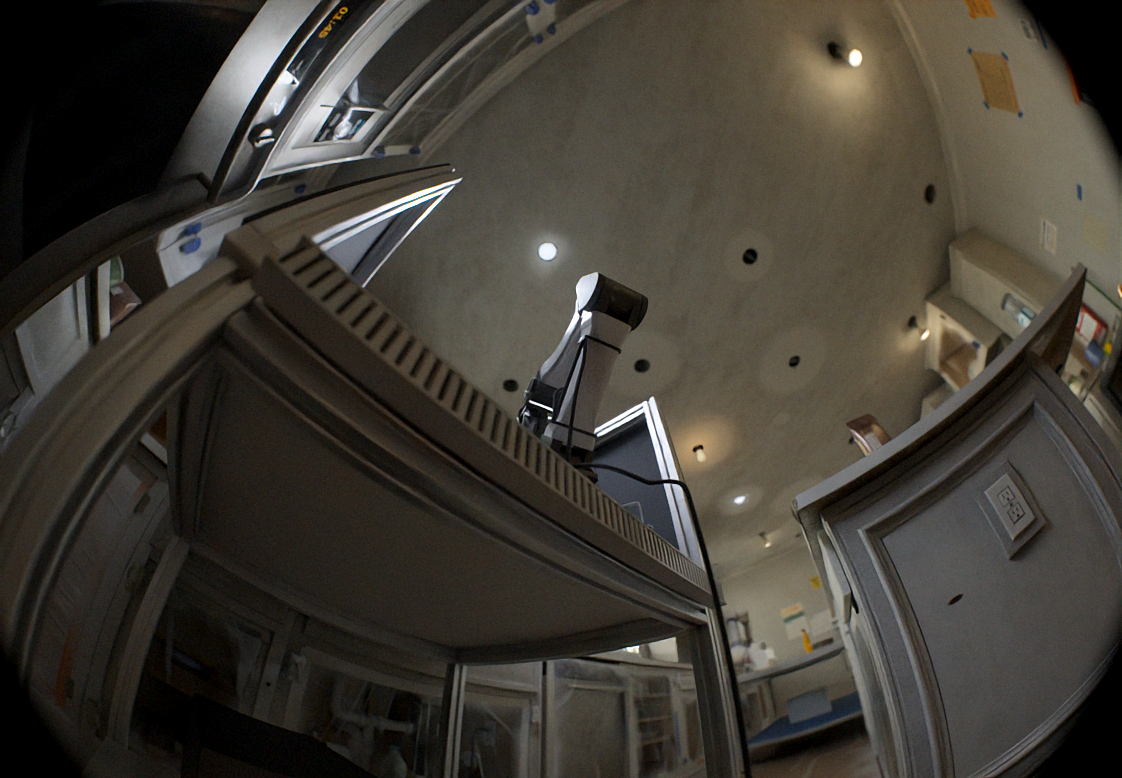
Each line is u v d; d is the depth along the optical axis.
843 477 0.548
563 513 0.304
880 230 1.575
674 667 1.873
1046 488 0.210
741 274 1.880
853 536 0.499
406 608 0.586
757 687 3.072
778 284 1.904
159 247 0.587
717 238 1.751
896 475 0.497
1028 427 0.285
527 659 0.694
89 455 0.060
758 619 3.984
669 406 2.544
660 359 2.281
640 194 1.621
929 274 1.696
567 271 1.905
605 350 0.499
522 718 0.973
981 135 0.688
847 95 1.083
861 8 0.654
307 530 0.396
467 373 2.350
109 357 0.079
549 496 0.287
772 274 1.865
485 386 2.421
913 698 0.238
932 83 0.774
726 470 3.052
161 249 0.605
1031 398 0.286
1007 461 0.304
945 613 0.288
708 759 0.344
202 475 0.307
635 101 1.309
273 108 0.347
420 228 1.718
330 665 0.651
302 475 0.313
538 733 0.958
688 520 0.701
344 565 0.464
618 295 0.502
